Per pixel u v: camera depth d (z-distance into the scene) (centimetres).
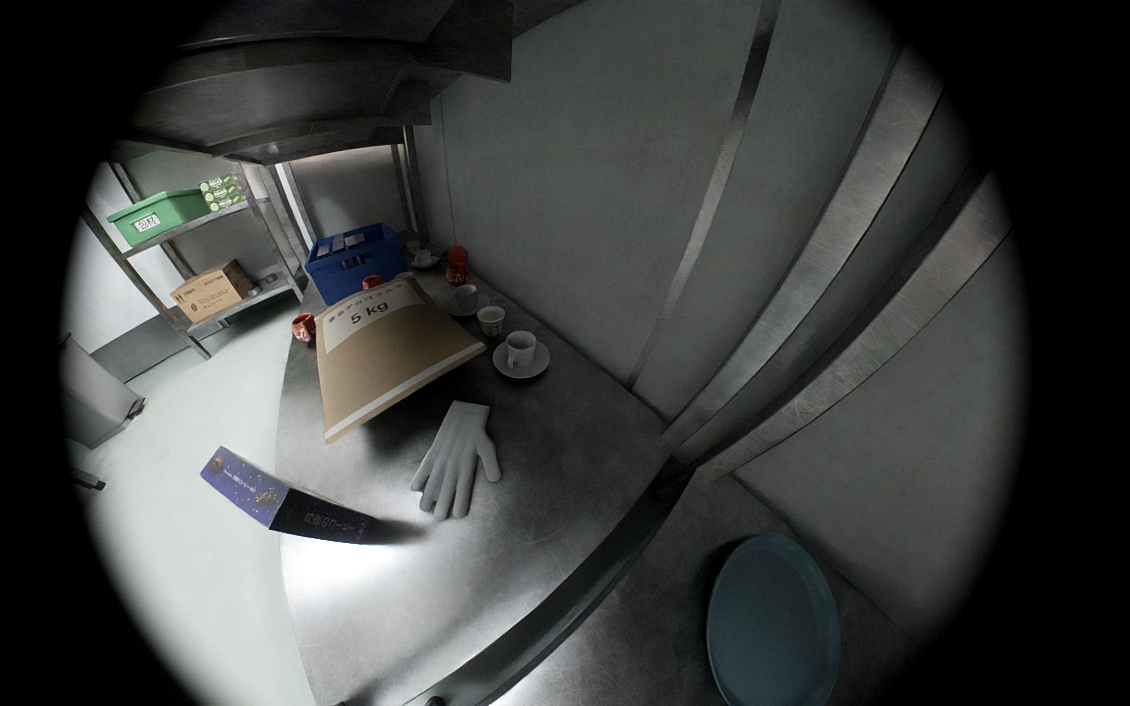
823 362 14.8
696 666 13.0
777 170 13.9
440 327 37.4
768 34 7.2
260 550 24.6
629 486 29.8
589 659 14.7
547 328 55.5
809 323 17.5
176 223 30.2
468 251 79.3
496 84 32.4
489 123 40.0
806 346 18.5
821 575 15.5
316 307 57.7
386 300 37.6
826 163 10.4
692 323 29.8
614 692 12.0
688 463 40.6
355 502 23.9
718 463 28.1
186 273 48.8
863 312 11.3
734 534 23.8
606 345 46.2
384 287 43.0
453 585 19.4
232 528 24.8
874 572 13.1
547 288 53.1
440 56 16.3
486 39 17.2
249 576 20.4
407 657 12.9
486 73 20.8
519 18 17.8
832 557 19.0
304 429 29.7
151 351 43.4
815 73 6.9
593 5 14.1
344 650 11.6
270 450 40.6
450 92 43.5
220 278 53.8
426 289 66.9
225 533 23.4
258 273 80.6
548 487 29.3
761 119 12.4
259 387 53.6
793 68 7.8
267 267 83.1
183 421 36.0
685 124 17.8
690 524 25.5
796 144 11.4
